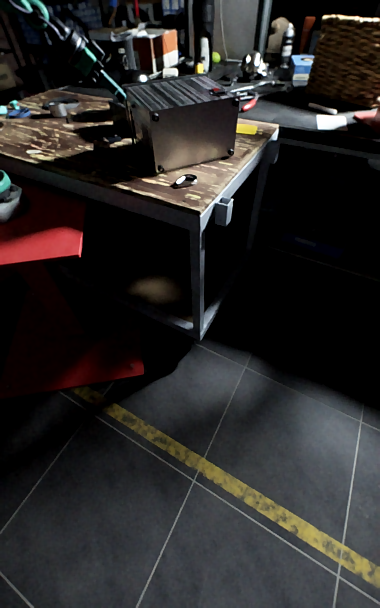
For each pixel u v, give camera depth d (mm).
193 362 1260
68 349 1305
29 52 4299
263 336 1340
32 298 1517
